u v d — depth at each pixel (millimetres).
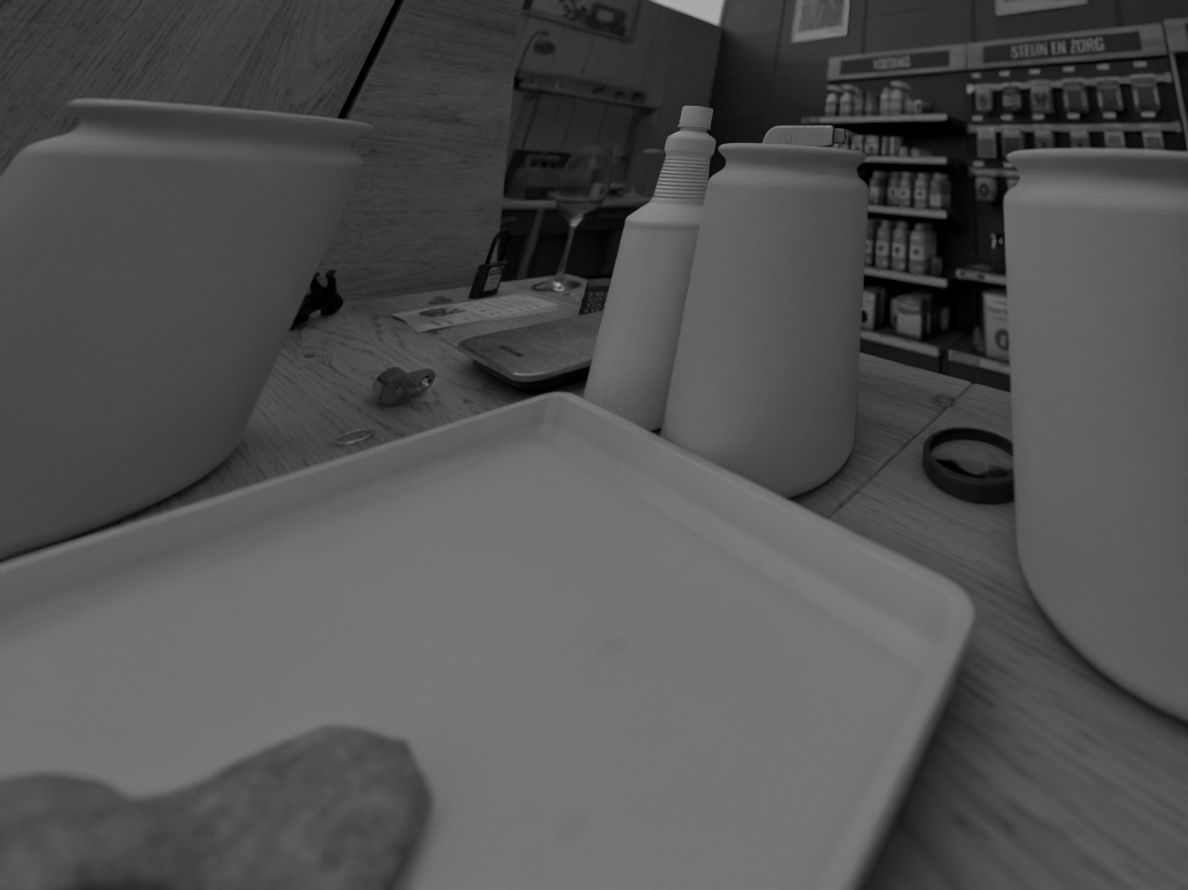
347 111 705
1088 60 2920
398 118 737
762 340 309
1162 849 143
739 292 321
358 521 250
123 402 247
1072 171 270
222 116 289
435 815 140
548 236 3340
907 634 199
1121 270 232
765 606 213
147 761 148
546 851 133
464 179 795
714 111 4608
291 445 318
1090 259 240
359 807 131
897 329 2565
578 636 195
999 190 2943
